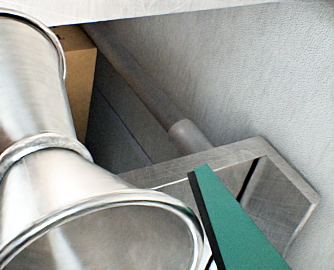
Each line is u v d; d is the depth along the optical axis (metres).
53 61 0.158
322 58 0.672
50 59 0.156
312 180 0.737
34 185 0.104
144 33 1.047
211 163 0.729
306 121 0.721
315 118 0.706
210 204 0.108
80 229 0.131
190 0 0.507
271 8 0.730
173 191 0.701
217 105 0.890
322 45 0.668
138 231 0.123
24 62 0.144
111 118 1.277
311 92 0.701
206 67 0.893
